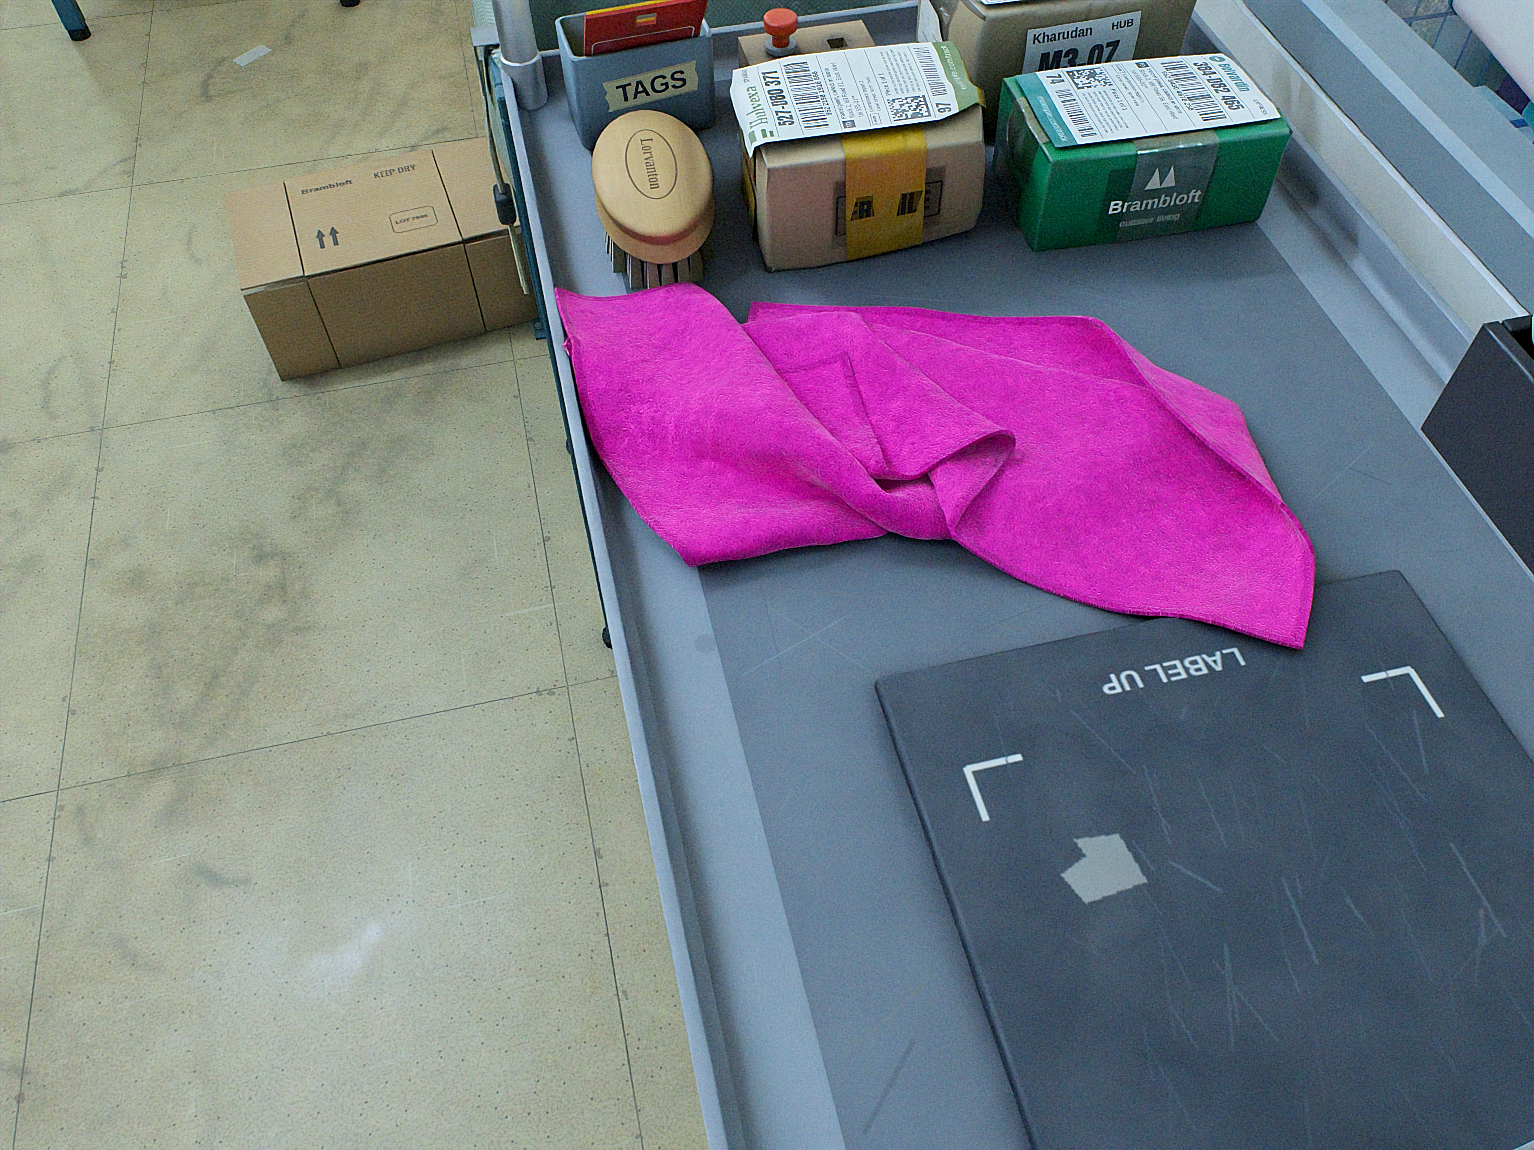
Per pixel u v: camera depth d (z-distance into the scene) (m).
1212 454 0.585
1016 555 0.547
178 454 1.754
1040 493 0.560
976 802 0.470
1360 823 0.463
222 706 1.501
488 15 1.005
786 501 0.566
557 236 0.695
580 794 1.424
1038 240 0.675
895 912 0.454
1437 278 0.762
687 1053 1.248
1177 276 0.668
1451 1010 0.421
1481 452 0.260
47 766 1.454
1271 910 0.443
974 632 0.529
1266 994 0.425
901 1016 0.431
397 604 1.590
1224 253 0.679
